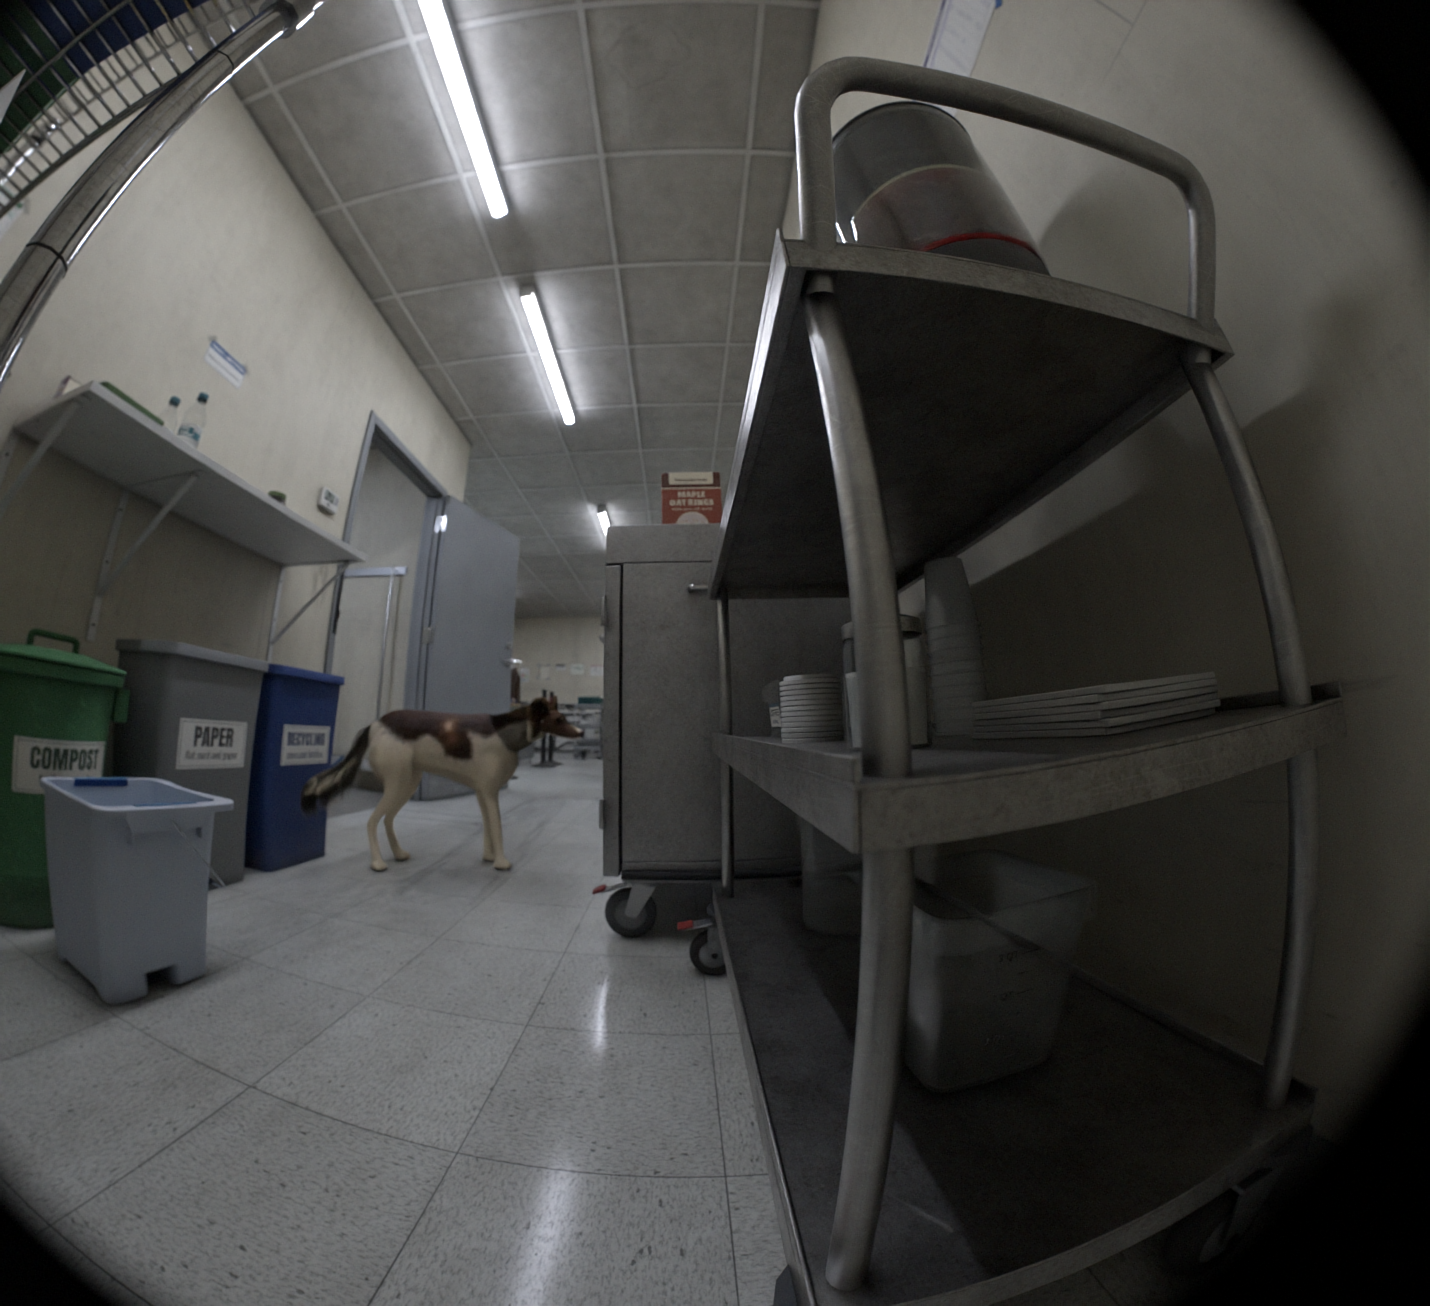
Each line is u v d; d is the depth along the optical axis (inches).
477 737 63.67
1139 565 17.14
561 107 55.09
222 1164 9.70
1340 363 6.70
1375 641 6.49
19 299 4.11
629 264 86.36
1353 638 7.26
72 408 25.76
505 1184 12.84
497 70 48.32
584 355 112.98
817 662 44.89
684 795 42.61
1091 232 16.29
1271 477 10.13
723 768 37.58
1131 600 17.70
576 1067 21.79
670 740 43.90
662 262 85.91
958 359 14.34
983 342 13.36
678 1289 8.25
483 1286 7.85
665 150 62.74
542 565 270.87
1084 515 20.69
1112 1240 3.94
